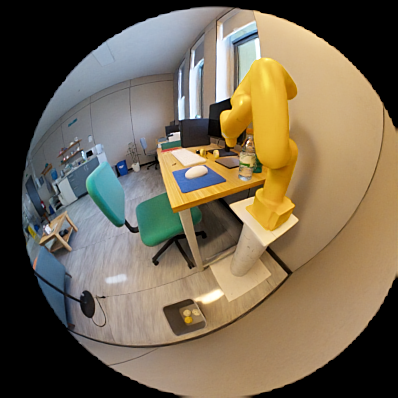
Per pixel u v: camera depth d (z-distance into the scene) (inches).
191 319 18.65
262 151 7.84
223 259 35.21
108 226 42.70
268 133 6.58
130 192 68.93
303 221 22.00
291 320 5.61
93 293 14.51
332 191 13.79
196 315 20.45
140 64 26.62
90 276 19.29
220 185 16.84
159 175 89.20
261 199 14.00
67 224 34.47
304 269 19.27
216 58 19.81
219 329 15.99
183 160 24.63
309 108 11.22
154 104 79.70
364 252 2.88
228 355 4.16
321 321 2.20
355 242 5.47
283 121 5.51
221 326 17.45
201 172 18.45
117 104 54.95
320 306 3.99
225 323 18.69
